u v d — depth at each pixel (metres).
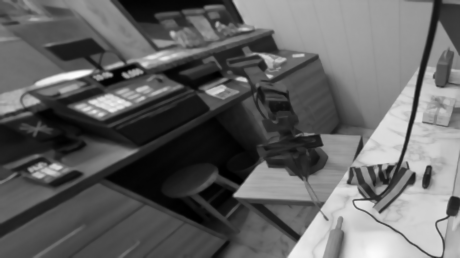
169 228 0.965
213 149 1.414
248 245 1.339
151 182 1.148
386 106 1.970
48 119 0.771
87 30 2.330
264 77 0.511
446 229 0.575
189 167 1.223
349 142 1.008
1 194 0.652
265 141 1.429
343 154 0.945
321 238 0.554
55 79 0.895
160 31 5.306
